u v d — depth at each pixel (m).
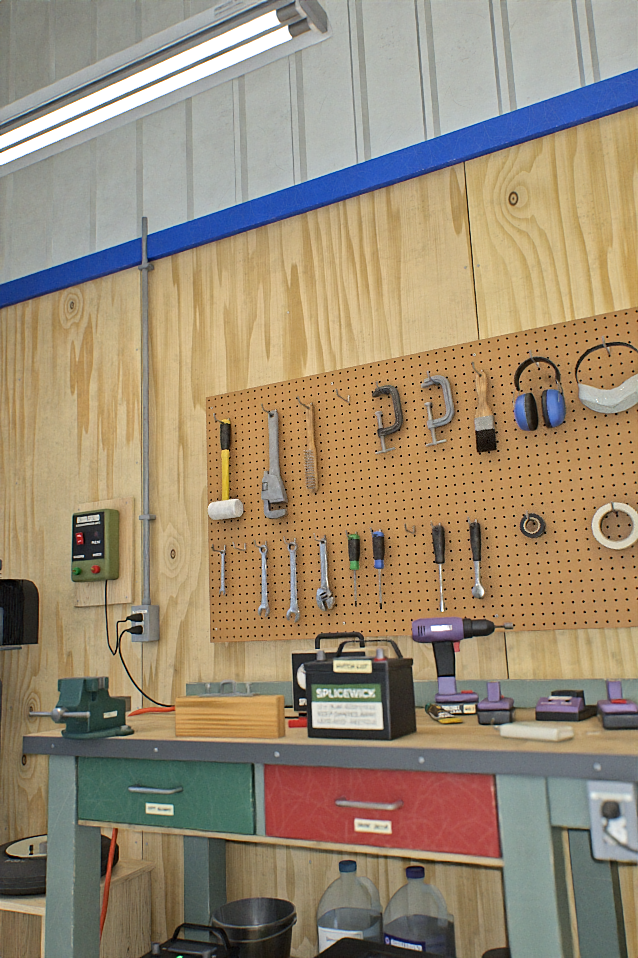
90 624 2.761
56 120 2.164
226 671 2.473
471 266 2.279
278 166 2.660
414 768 1.468
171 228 2.814
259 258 2.643
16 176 3.296
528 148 2.250
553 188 2.198
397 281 2.386
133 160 2.960
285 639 2.352
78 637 2.779
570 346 2.078
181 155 2.849
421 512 2.207
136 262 2.876
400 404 2.267
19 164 2.385
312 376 2.439
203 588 2.559
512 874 1.394
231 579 2.472
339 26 2.623
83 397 2.934
